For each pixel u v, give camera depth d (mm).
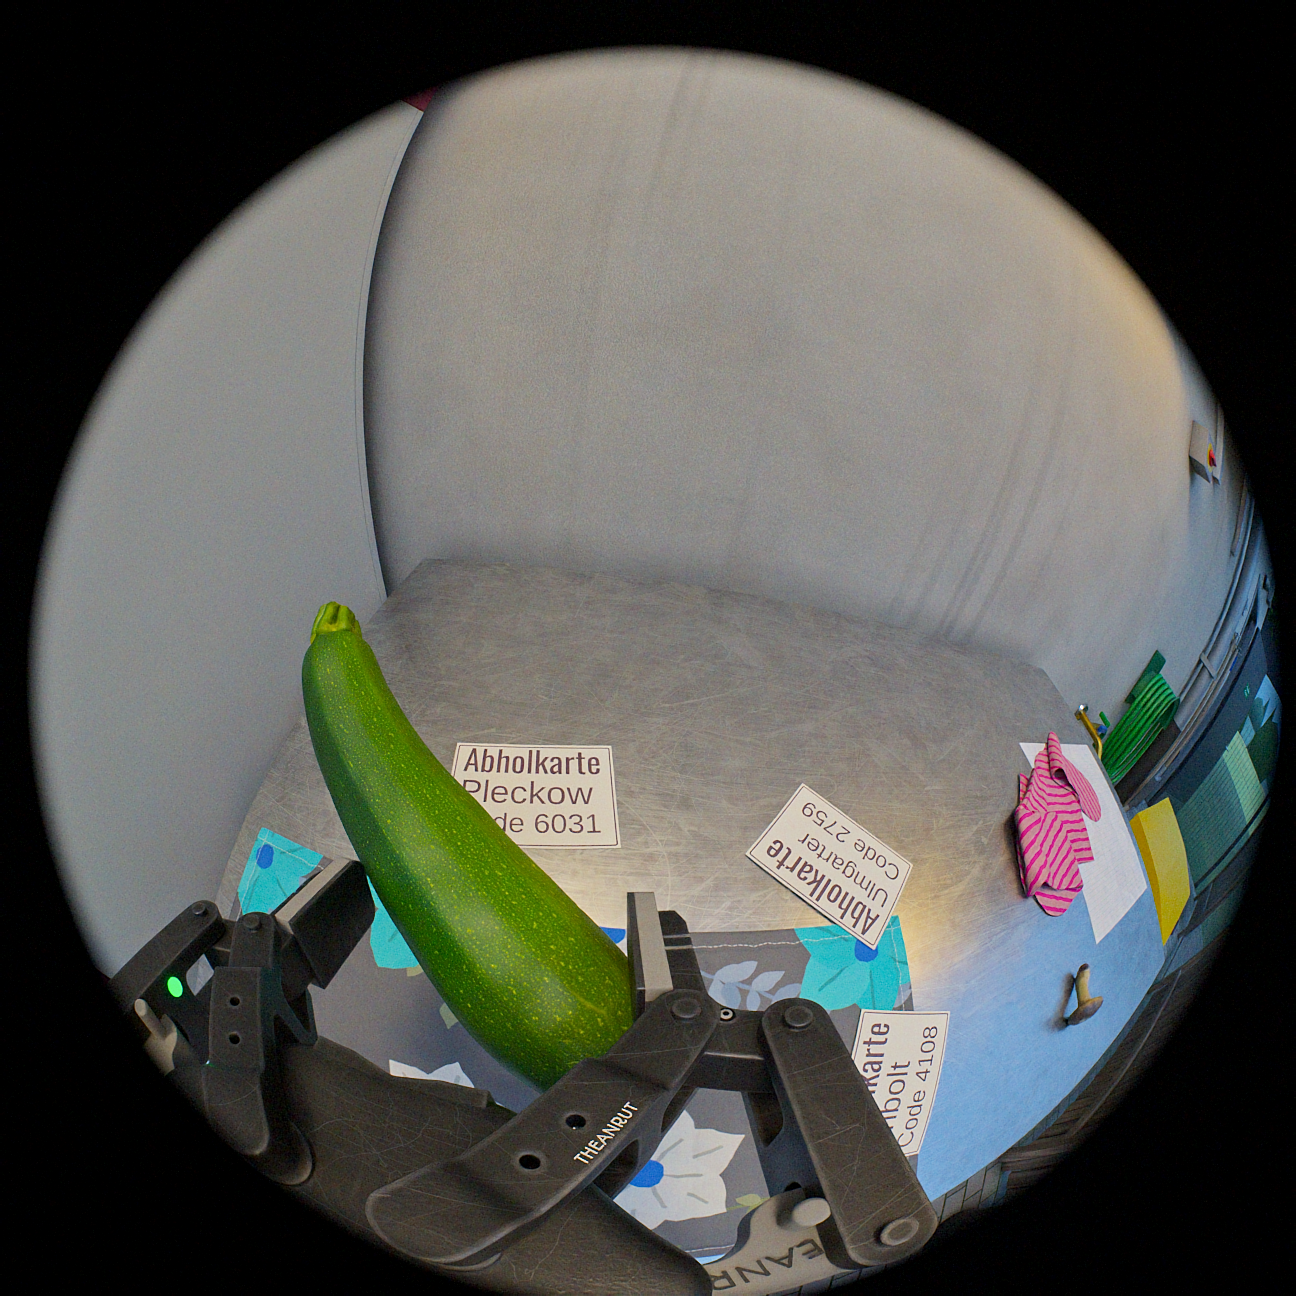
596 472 402
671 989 62
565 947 82
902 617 507
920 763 305
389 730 108
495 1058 66
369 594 422
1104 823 259
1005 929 186
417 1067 107
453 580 401
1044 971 149
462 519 433
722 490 413
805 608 461
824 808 261
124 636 80
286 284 98
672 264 245
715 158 141
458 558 468
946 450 345
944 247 162
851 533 434
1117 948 132
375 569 425
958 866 230
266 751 255
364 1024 113
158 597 111
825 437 362
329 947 64
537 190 169
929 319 241
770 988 170
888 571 463
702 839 236
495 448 378
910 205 133
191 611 149
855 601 496
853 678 377
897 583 473
